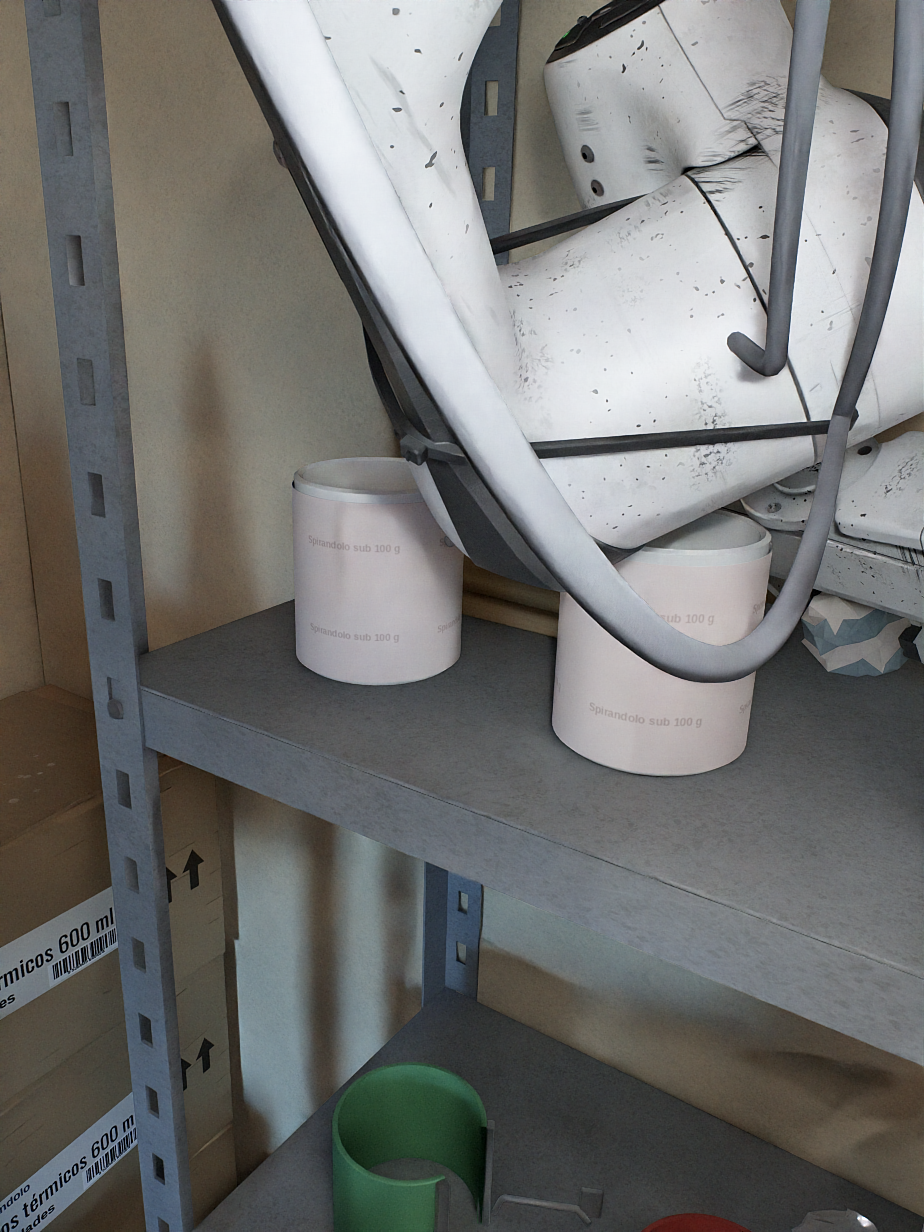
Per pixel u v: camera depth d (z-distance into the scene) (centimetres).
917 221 26.0
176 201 82.7
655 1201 68.9
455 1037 82.7
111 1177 95.4
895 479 41.7
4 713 99.9
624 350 27.7
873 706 48.9
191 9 76.7
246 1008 107.3
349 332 76.5
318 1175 70.0
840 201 26.4
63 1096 88.1
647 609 11.3
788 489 45.3
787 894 34.2
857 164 26.4
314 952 98.5
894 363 27.5
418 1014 85.0
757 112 28.5
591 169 34.6
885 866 36.0
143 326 88.7
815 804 39.9
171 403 89.3
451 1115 69.1
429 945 84.6
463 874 40.1
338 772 42.5
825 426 27.8
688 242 27.5
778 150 27.6
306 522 47.6
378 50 17.3
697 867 35.6
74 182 41.6
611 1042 80.7
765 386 27.6
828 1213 68.5
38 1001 84.2
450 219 21.4
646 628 11.3
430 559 47.7
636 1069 80.0
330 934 96.4
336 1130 63.5
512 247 31.7
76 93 40.2
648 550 38.4
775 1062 72.7
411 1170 70.6
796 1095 72.4
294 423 82.0
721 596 38.8
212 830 96.9
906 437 43.1
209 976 102.3
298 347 79.6
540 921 81.4
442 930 86.0
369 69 17.6
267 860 98.7
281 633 55.6
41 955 83.4
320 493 46.6
